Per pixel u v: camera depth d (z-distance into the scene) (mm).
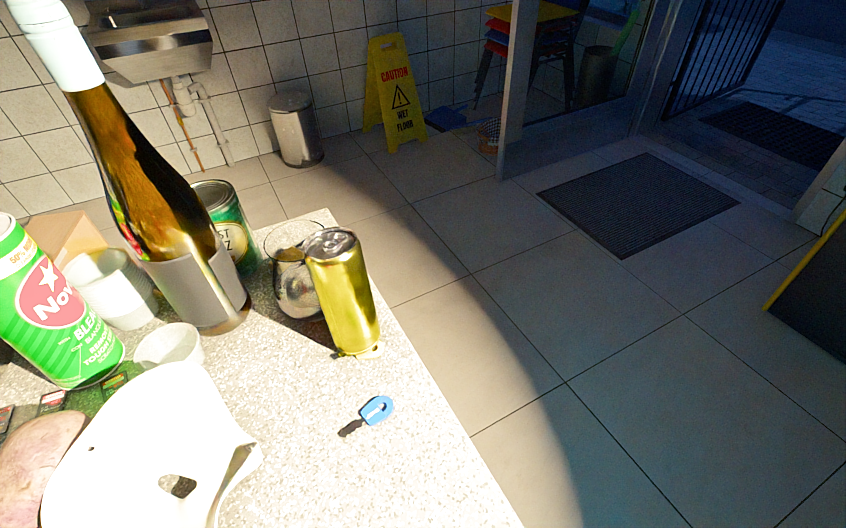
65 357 396
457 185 2299
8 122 1929
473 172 2389
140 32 1684
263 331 473
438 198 2216
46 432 324
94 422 337
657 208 2090
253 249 531
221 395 417
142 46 1716
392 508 340
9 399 421
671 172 2320
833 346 1441
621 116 2446
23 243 345
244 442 369
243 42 2183
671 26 2209
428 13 2556
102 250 459
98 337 419
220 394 418
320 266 360
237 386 424
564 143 2348
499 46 2589
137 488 341
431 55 2734
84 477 324
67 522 308
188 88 2095
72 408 412
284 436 386
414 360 441
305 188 2318
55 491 311
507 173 2272
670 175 2299
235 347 458
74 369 408
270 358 447
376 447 376
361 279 388
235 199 485
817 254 1386
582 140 2408
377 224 2071
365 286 398
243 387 423
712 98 2919
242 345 460
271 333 471
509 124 2061
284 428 391
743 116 2785
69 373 408
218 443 369
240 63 2235
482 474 357
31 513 304
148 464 352
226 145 2408
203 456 361
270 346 458
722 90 2959
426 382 422
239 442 370
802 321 1501
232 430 375
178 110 2230
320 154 2499
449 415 396
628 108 2432
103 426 342
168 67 1885
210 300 430
